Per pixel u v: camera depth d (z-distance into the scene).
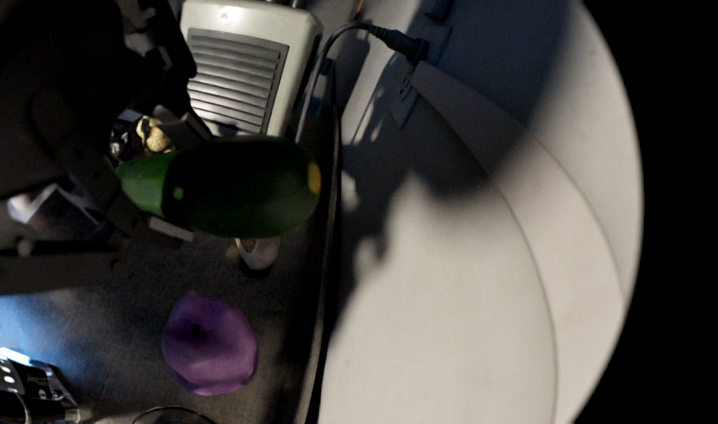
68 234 0.237
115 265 0.071
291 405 0.150
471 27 0.086
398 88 0.203
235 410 0.167
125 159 0.258
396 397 0.079
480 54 0.082
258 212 0.086
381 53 0.316
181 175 0.098
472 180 0.088
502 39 0.059
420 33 0.164
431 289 0.096
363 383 0.111
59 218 0.246
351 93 0.503
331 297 0.233
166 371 0.178
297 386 0.161
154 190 0.113
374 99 0.303
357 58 0.550
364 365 0.121
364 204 0.236
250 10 0.253
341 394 0.126
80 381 0.131
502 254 0.059
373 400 0.093
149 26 0.075
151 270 0.249
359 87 0.429
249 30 0.276
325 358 0.180
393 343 0.106
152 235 0.098
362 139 0.314
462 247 0.085
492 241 0.066
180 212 0.105
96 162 0.058
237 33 0.282
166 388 0.165
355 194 0.276
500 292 0.053
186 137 0.121
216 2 0.252
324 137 0.572
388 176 0.196
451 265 0.088
